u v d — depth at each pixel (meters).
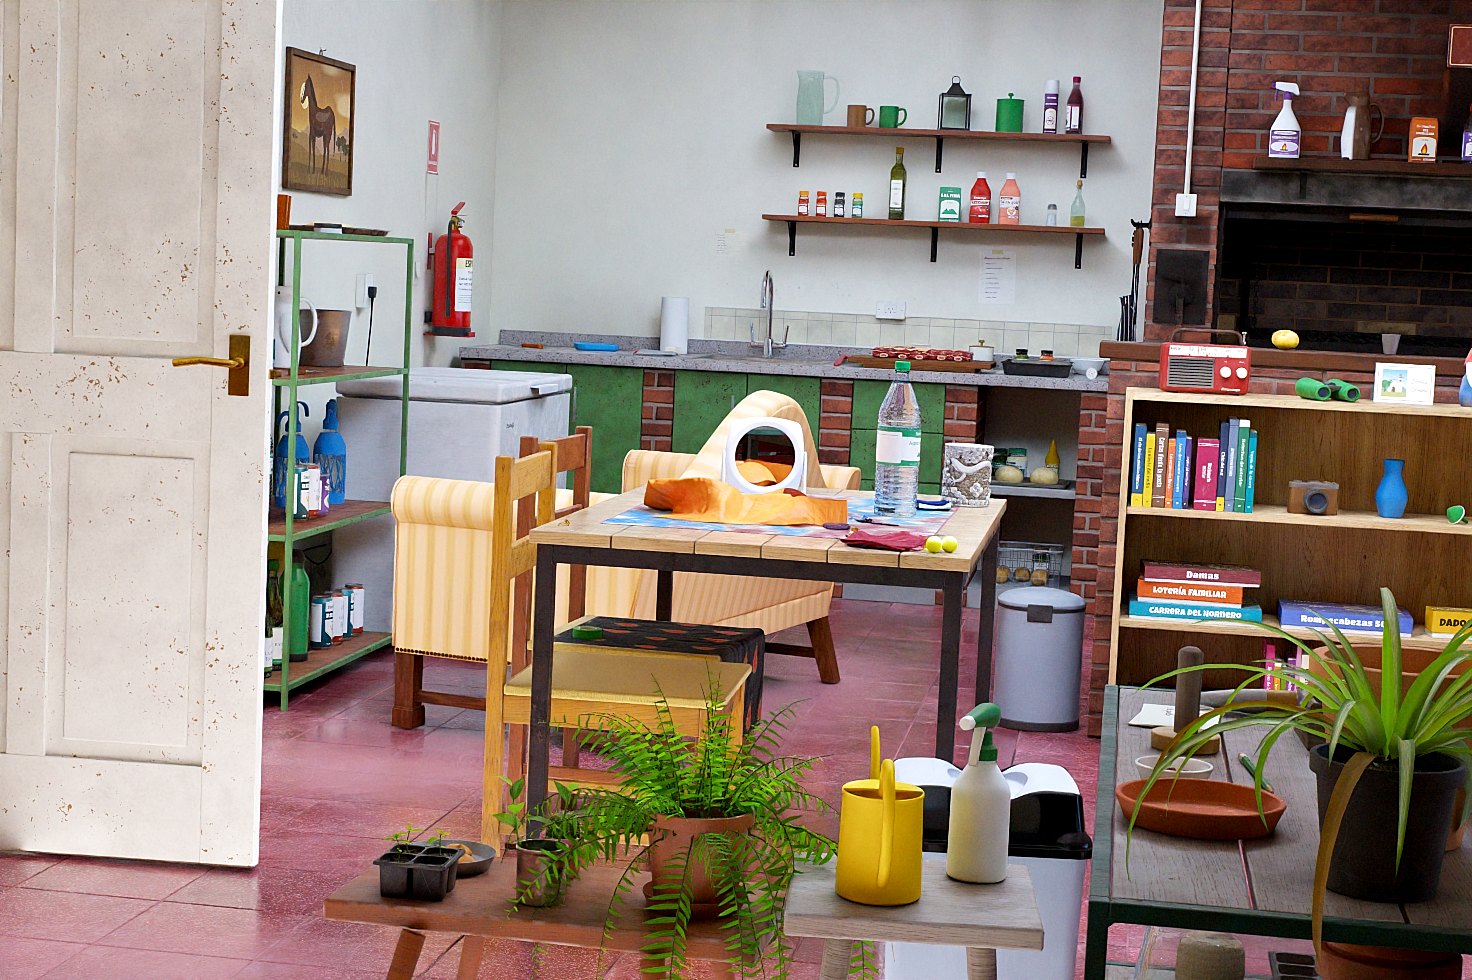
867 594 9.102
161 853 4.731
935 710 6.845
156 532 4.681
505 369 9.268
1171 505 6.118
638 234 9.728
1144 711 2.572
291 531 6.337
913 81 9.483
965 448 5.069
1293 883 1.865
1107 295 9.420
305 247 7.625
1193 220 8.555
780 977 2.960
